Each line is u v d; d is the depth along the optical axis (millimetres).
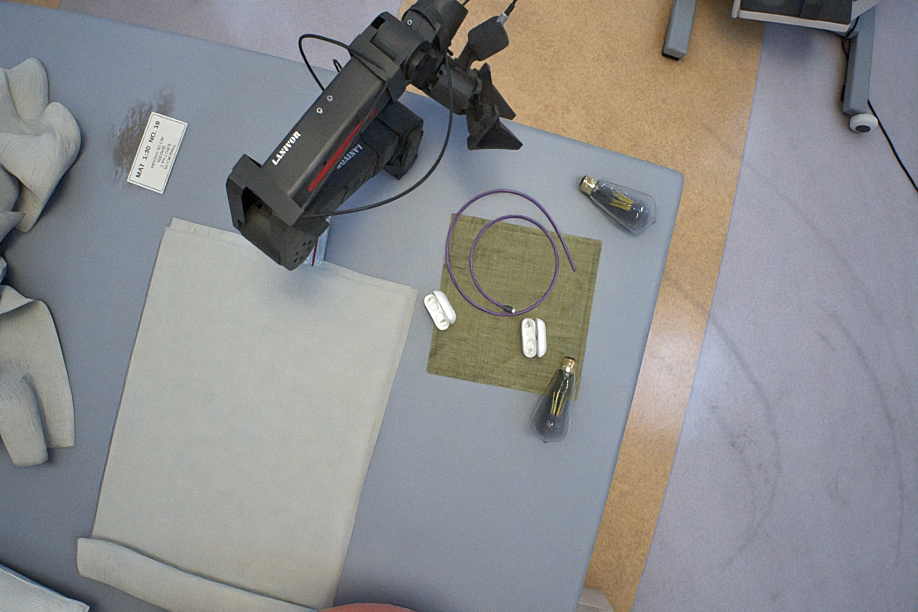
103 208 879
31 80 852
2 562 846
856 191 1411
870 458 1374
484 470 859
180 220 876
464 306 871
